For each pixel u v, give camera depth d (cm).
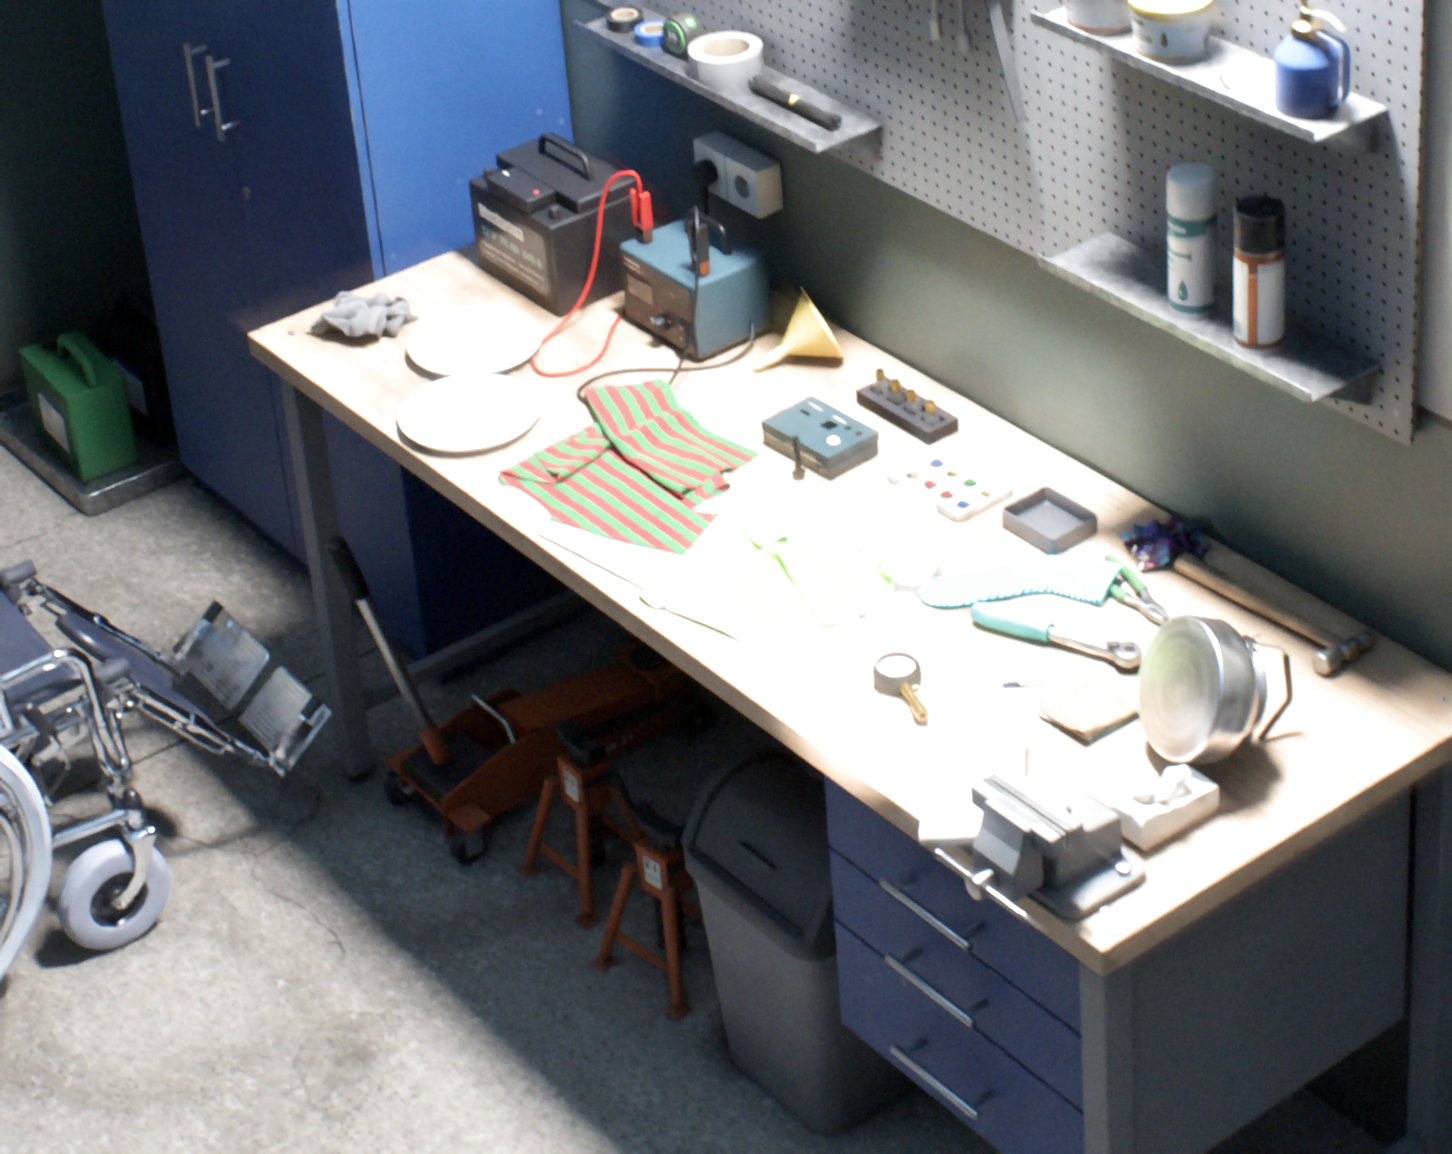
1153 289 423.6
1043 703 411.7
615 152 545.1
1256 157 409.0
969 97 454.5
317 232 549.5
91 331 682.5
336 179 536.5
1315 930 411.6
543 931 513.7
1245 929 401.5
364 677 579.3
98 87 664.5
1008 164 452.2
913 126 467.8
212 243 588.4
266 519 611.1
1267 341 405.4
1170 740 395.2
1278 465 429.3
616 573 446.2
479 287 524.2
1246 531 439.5
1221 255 421.0
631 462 470.7
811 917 448.1
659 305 500.3
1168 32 398.9
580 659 579.9
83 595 609.1
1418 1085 435.5
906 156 471.8
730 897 459.4
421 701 526.4
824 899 446.7
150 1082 488.4
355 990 504.1
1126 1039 384.6
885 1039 428.4
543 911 518.1
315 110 534.3
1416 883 421.6
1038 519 451.6
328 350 508.8
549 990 501.1
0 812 488.7
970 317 476.1
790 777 467.0
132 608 604.1
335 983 505.9
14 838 491.7
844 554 446.2
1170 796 386.1
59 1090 488.2
